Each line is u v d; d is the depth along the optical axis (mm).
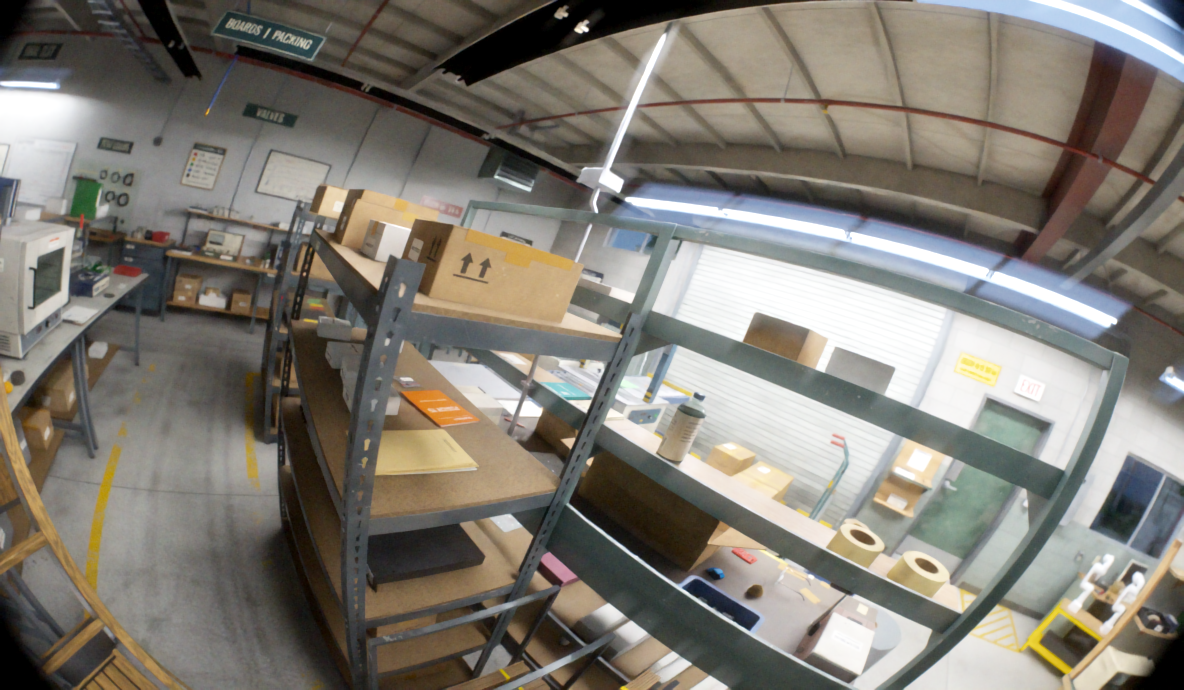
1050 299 1647
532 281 693
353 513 535
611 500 1500
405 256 782
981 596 398
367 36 2656
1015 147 1407
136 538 810
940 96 1472
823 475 3586
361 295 570
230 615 834
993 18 639
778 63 1979
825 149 2907
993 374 2608
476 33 2444
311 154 3921
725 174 4562
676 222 5409
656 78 2697
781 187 4273
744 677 682
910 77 1475
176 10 1332
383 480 675
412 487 692
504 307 679
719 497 877
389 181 4804
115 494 909
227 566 1072
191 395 2103
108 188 2057
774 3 784
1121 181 791
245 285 3938
